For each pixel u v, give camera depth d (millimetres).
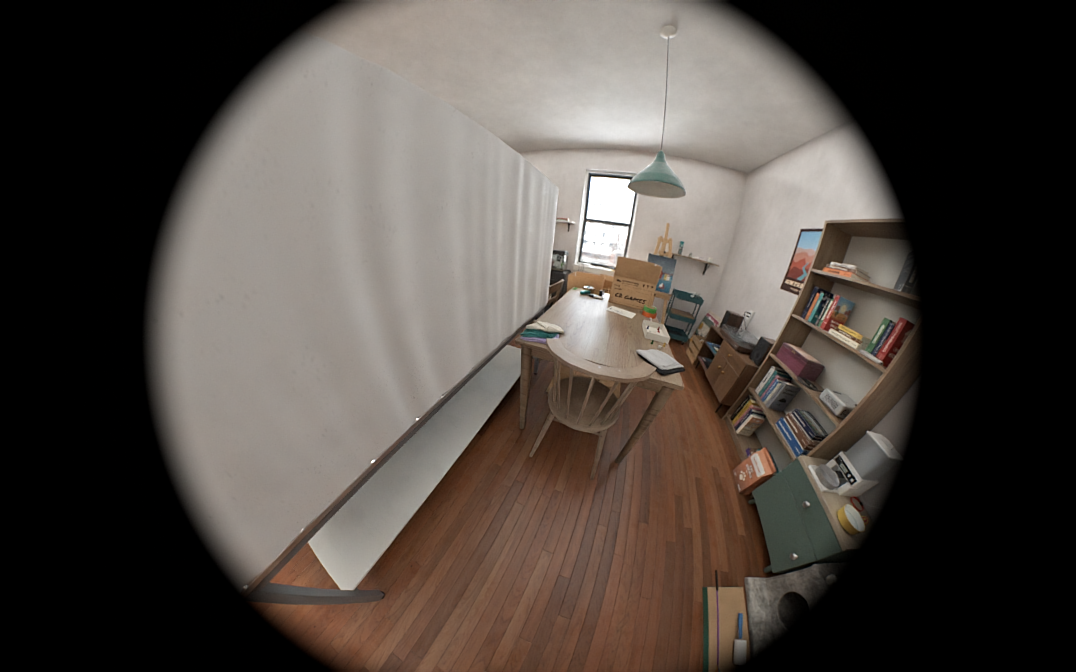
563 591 510
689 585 442
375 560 405
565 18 424
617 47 575
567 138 2060
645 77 776
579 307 1431
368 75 138
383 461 428
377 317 355
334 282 250
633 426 1368
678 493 879
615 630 346
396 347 417
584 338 1007
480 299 701
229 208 81
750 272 1608
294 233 169
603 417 920
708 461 1036
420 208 368
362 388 341
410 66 704
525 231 872
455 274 543
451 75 892
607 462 1112
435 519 745
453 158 385
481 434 1258
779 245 1133
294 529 174
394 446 453
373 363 360
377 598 346
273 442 172
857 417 300
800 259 891
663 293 2333
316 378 249
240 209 93
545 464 1100
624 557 622
